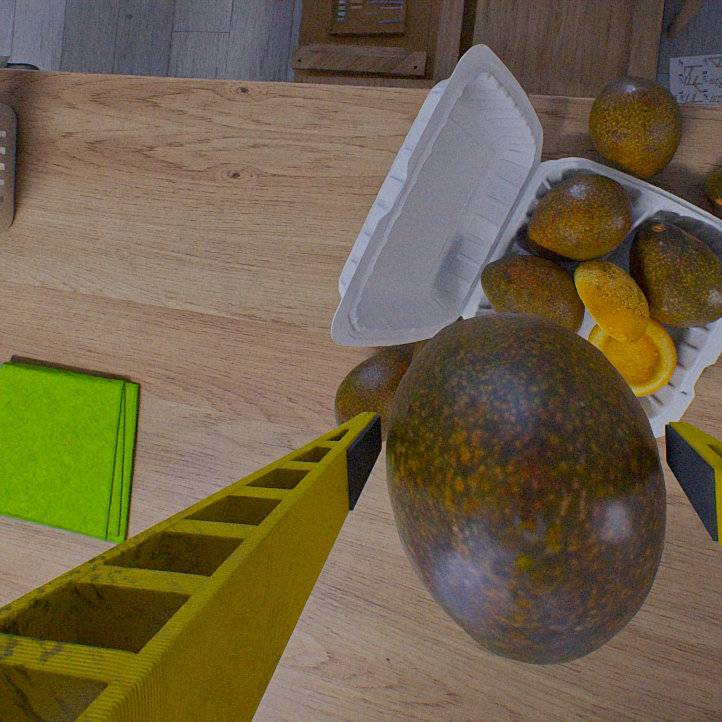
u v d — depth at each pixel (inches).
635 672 18.08
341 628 20.40
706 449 3.79
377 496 20.11
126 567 2.48
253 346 21.29
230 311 21.53
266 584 2.69
